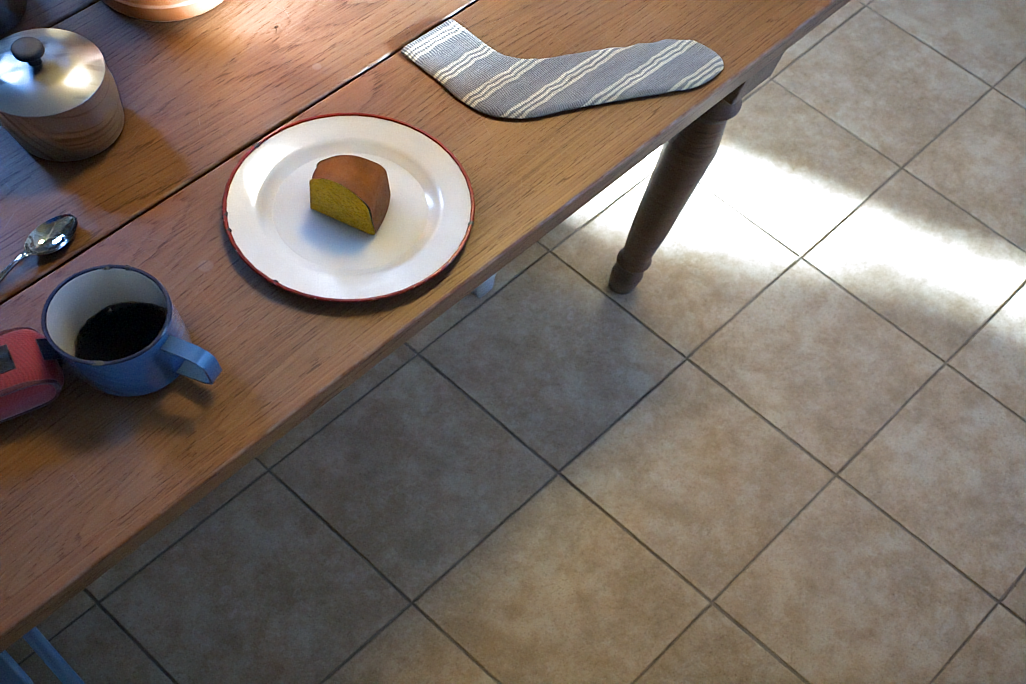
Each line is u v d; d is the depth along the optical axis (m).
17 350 0.661
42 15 0.849
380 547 1.433
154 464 0.690
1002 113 1.868
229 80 0.835
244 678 1.344
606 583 1.435
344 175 0.725
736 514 1.494
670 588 1.439
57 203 0.772
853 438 1.561
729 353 1.609
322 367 0.730
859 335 1.641
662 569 1.450
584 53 0.865
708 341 1.615
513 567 1.435
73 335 0.700
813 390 1.592
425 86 0.847
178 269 0.756
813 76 1.872
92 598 1.375
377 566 1.421
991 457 1.565
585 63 0.861
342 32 0.866
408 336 0.771
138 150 0.798
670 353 1.601
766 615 1.433
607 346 1.598
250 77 0.838
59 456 0.687
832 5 0.932
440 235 0.772
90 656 1.341
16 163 0.785
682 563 1.456
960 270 1.711
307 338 0.739
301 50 0.854
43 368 0.662
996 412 1.600
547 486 1.491
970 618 1.453
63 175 0.783
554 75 0.853
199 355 0.657
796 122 1.822
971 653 1.431
